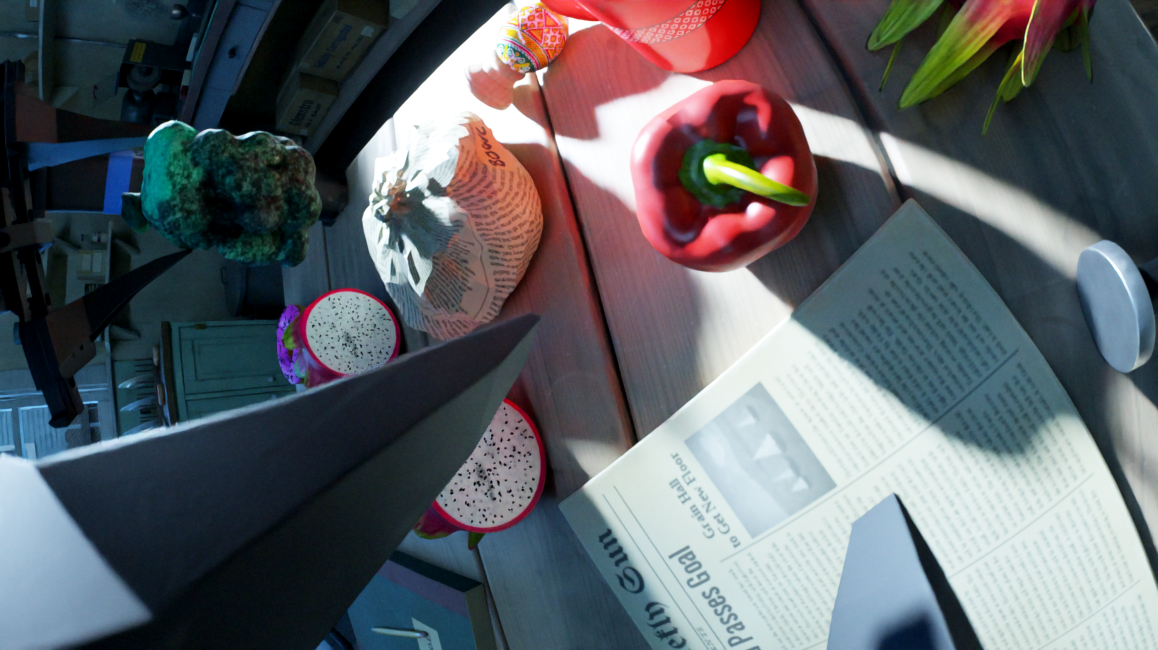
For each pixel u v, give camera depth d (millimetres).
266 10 1090
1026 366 139
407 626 421
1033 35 91
